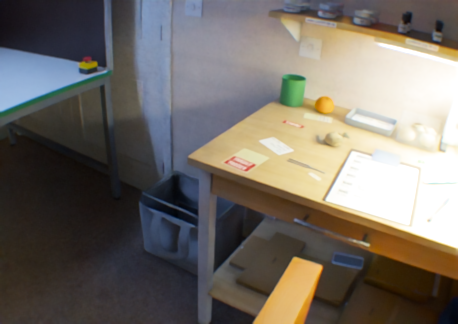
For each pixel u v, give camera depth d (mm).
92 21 1812
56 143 2424
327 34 1384
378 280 1415
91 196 2293
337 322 1240
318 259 1546
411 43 1024
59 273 1710
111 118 2013
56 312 1497
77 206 2194
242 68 1642
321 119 1356
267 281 1431
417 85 1287
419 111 1324
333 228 968
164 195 1901
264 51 1553
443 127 1296
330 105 1369
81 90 1764
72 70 1867
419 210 894
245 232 2040
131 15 1830
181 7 1656
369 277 1429
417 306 1286
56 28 1980
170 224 1751
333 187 971
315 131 1267
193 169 2058
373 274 1441
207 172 1110
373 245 925
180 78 1838
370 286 1394
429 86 1263
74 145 2575
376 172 1046
